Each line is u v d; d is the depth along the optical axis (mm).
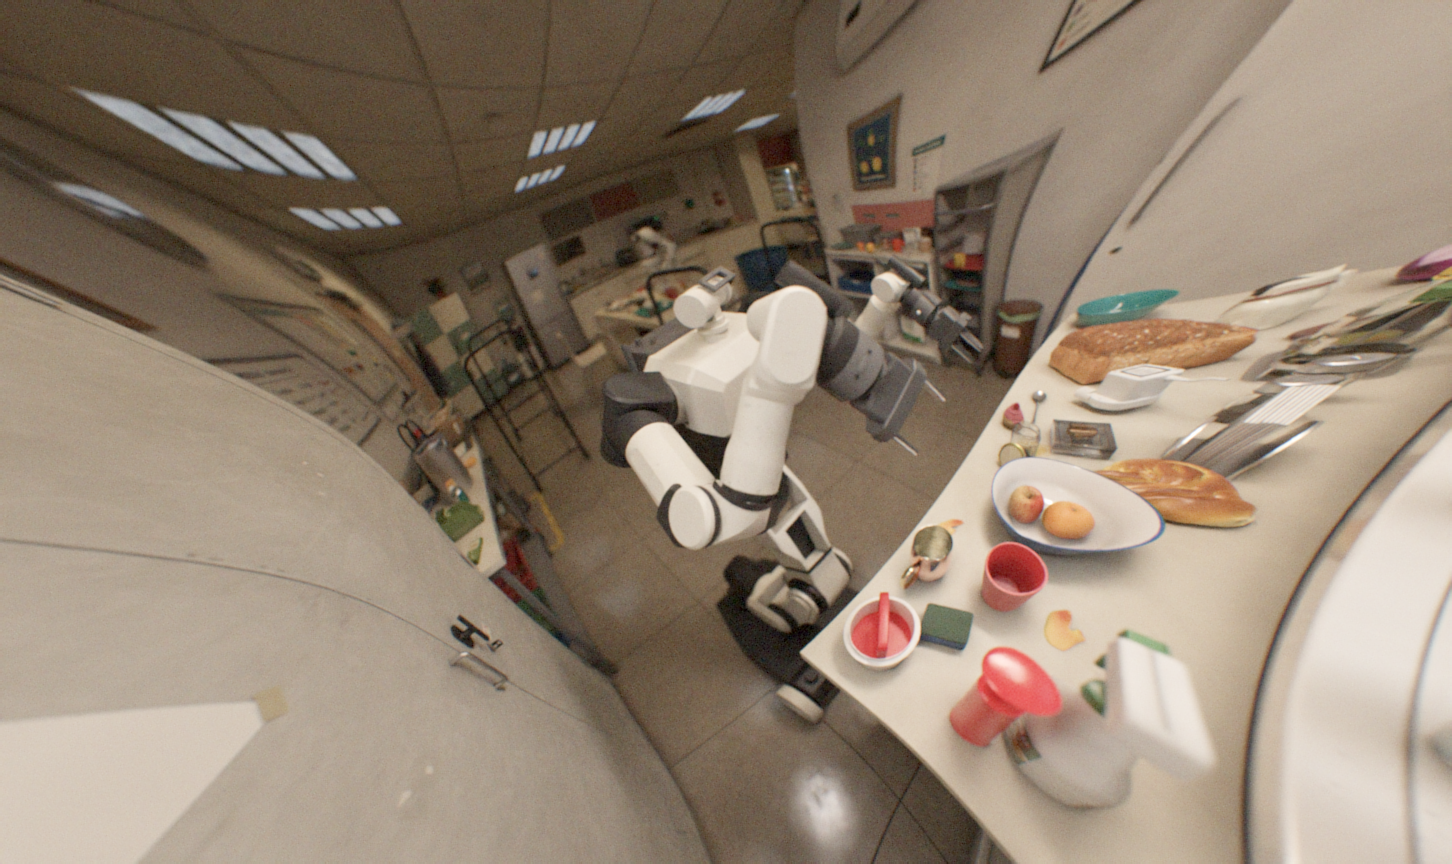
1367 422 694
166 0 1471
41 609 355
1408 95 1268
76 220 1601
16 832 302
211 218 2358
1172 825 409
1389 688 387
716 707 1417
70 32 1600
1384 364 754
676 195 5869
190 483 467
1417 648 405
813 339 402
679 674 1583
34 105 1921
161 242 1737
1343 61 1278
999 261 2077
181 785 333
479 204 3550
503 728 594
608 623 1897
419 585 653
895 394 468
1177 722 280
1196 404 786
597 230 5408
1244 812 417
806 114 2645
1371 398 727
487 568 1096
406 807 410
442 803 438
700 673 1564
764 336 401
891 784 1026
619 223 5561
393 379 2653
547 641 1212
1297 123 1321
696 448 857
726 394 691
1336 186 1337
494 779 509
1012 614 562
